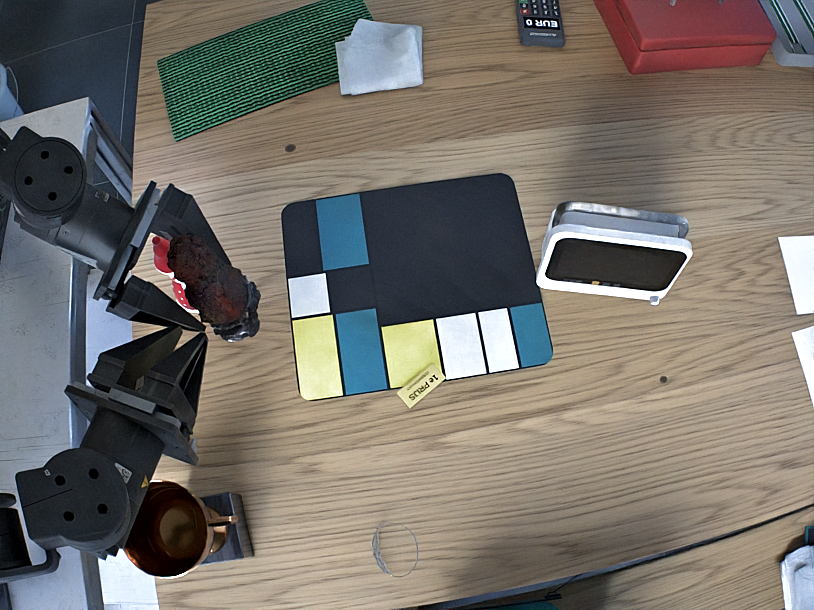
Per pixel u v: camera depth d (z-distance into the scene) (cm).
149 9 98.0
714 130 89.7
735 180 87.0
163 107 91.2
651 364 78.7
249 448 75.8
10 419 76.0
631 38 88.1
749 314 80.7
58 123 90.5
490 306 81.0
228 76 92.3
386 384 78.0
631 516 73.0
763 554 98.4
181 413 49.4
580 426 76.5
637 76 92.5
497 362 78.8
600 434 76.1
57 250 83.6
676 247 70.0
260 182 86.8
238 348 79.6
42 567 39.2
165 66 93.4
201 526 62.1
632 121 89.8
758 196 86.2
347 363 78.8
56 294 81.5
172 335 55.0
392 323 80.4
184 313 57.2
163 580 70.6
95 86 183.7
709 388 77.7
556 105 90.5
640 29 85.2
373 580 71.0
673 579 97.8
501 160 87.6
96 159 102.0
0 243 83.3
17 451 74.7
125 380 48.3
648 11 86.5
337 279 82.2
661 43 85.4
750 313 80.7
